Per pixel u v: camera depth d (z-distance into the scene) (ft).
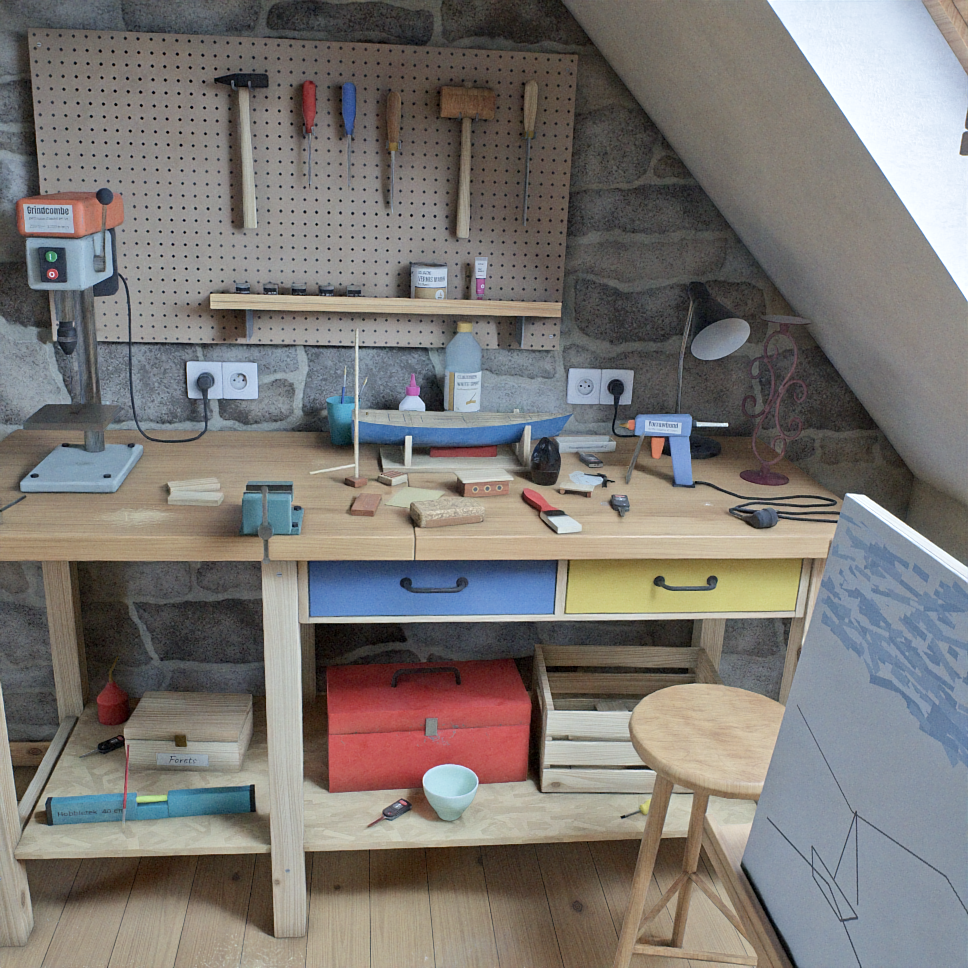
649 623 8.327
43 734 8.037
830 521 5.962
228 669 8.034
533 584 5.868
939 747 2.173
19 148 6.636
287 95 6.610
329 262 6.988
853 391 7.843
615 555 5.650
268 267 6.952
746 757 5.069
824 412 7.897
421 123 6.761
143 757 6.896
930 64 4.248
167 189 6.713
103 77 6.448
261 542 5.390
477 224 7.018
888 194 4.504
